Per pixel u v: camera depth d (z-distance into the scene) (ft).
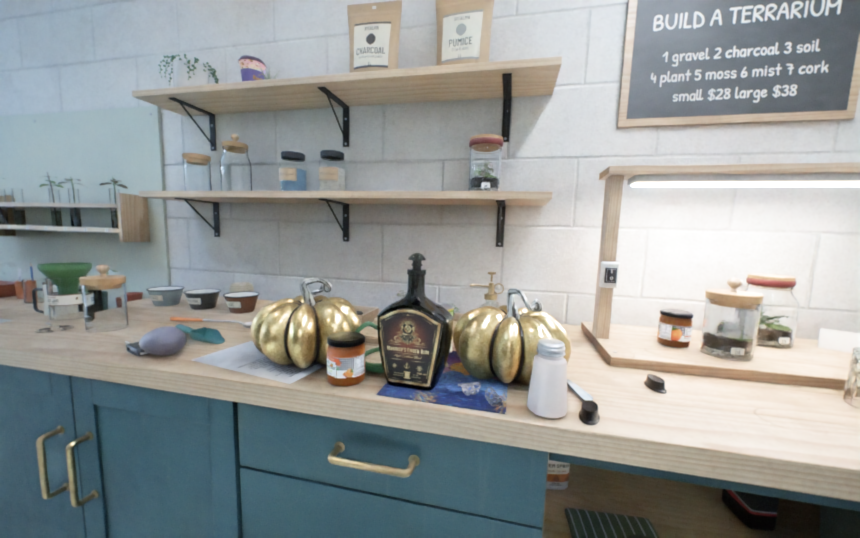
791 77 2.845
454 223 3.645
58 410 2.342
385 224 3.819
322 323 2.066
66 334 2.656
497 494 1.705
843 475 1.331
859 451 1.440
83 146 4.608
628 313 3.359
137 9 4.235
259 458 2.013
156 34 4.213
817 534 2.601
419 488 1.799
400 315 1.837
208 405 2.043
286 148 3.988
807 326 3.043
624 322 3.376
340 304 2.280
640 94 3.100
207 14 4.028
